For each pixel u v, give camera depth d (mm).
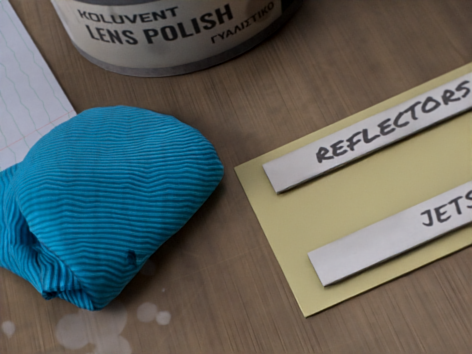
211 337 324
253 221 347
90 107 404
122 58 399
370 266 321
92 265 329
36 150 362
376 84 370
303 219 341
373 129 353
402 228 325
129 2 371
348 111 366
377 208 335
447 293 311
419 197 333
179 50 389
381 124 354
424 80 365
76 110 405
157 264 347
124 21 380
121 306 340
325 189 346
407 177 340
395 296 315
